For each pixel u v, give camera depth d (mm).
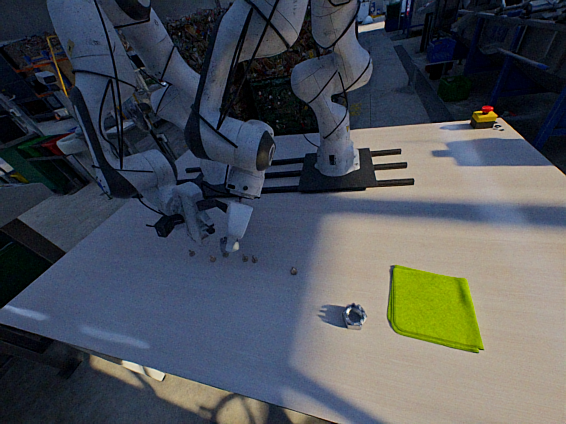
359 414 376
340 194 821
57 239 2524
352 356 439
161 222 562
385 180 801
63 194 3397
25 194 1261
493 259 533
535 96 3007
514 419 341
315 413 387
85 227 2605
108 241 864
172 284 652
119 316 604
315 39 582
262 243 709
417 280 524
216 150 437
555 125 1853
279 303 549
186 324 552
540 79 2338
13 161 3066
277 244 694
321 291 552
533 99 2953
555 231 558
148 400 1199
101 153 515
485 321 442
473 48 3273
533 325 423
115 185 538
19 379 1411
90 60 456
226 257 692
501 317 442
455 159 852
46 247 1498
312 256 636
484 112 958
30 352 1220
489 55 3304
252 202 884
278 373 440
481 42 3113
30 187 1279
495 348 408
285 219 774
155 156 604
